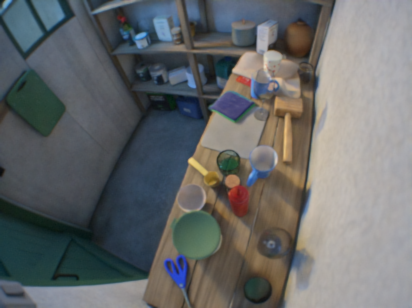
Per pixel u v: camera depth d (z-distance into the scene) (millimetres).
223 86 1444
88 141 1295
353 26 393
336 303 230
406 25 162
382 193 213
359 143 318
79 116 1140
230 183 612
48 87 755
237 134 791
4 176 597
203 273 569
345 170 363
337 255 293
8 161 618
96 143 1390
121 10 1066
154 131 1845
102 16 968
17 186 701
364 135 301
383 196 209
